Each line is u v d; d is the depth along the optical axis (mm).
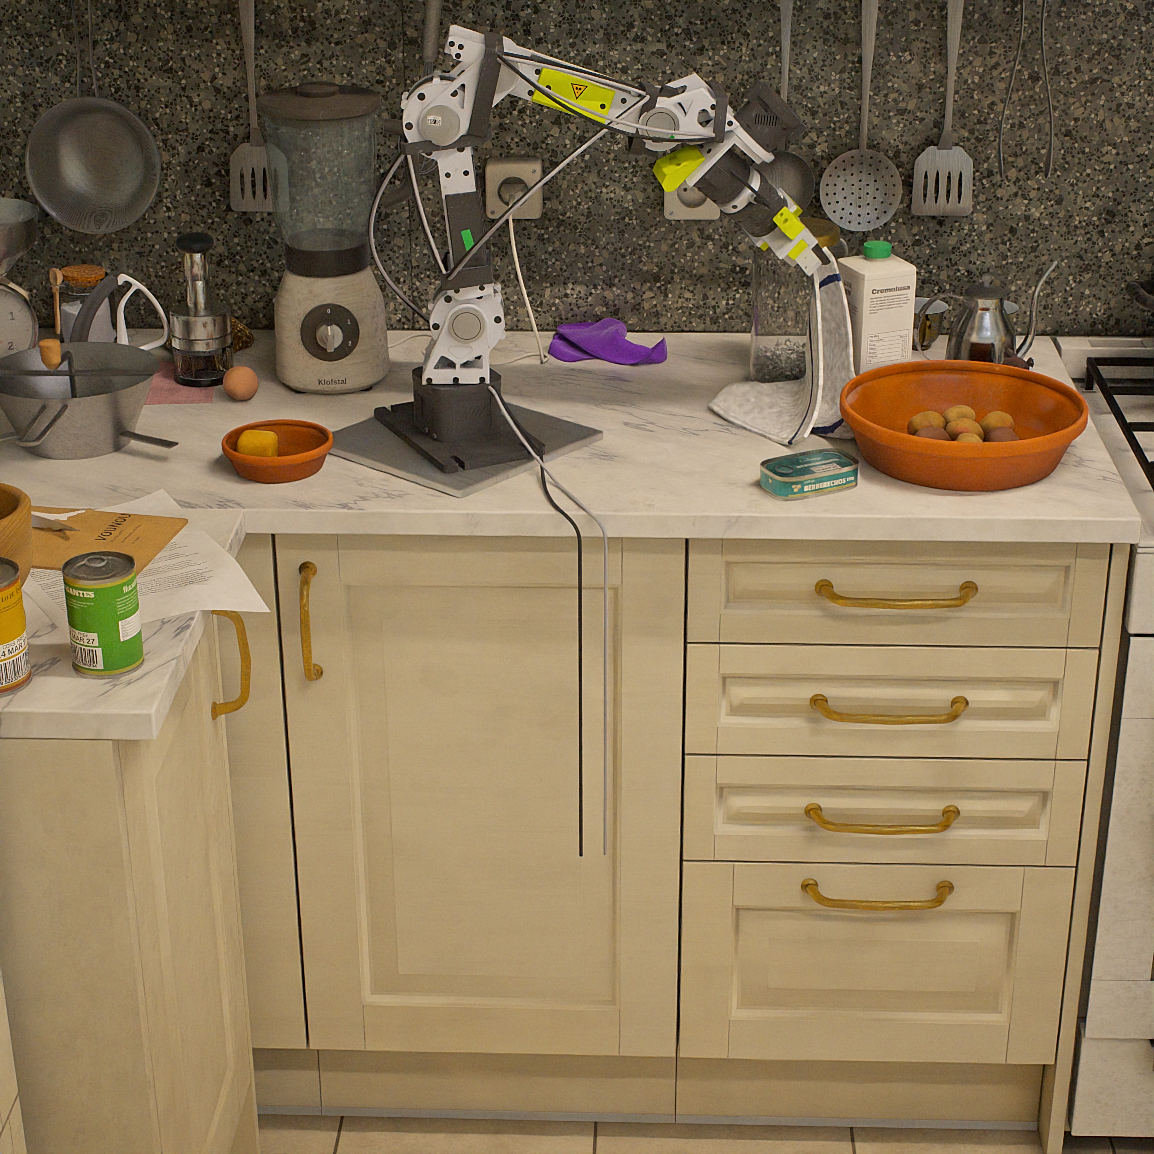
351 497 2401
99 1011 2089
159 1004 2166
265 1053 2807
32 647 2068
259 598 2202
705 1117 2819
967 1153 2767
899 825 2507
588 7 2746
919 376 2597
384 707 2517
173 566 2234
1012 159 2805
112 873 2023
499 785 2553
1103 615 2441
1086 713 2482
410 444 2509
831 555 2413
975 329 2670
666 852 2581
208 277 2699
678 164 2400
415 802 2567
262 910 2637
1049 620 2435
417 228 2875
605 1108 2822
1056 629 2439
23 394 2582
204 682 2365
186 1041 2299
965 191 2793
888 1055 2691
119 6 2769
